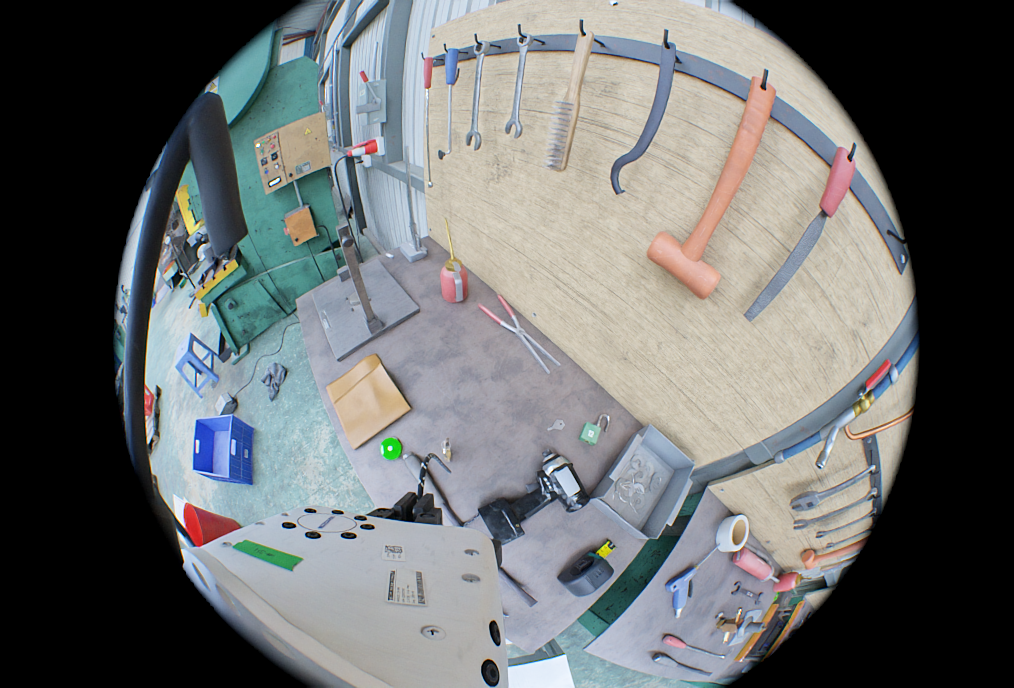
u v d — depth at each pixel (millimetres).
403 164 956
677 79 147
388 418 486
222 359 1122
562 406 582
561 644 593
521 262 619
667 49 98
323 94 1644
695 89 141
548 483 425
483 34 242
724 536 350
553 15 149
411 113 751
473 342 658
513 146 426
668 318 392
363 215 2229
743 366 304
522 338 674
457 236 782
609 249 417
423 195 1053
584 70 195
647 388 508
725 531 358
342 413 478
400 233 1578
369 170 1489
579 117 296
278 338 1435
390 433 483
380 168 1053
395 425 496
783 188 136
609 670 399
